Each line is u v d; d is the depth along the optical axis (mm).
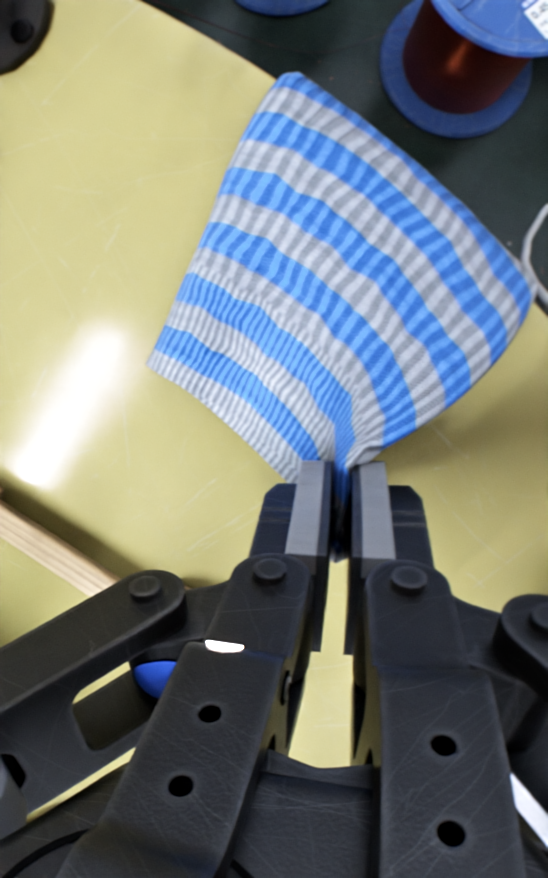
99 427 156
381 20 456
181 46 93
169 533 165
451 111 473
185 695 55
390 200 90
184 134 105
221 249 109
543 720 55
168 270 125
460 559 130
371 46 481
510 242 542
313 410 109
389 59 474
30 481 176
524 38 275
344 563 146
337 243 97
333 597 153
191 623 78
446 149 516
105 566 181
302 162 93
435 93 450
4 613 212
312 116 88
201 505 156
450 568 133
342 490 95
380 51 477
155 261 125
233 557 160
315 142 90
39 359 152
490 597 131
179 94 100
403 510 85
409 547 77
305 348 107
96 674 73
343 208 93
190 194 113
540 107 432
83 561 170
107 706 88
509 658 54
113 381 147
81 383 151
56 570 175
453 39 339
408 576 64
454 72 388
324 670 166
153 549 170
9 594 206
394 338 95
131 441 154
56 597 197
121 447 157
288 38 515
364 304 97
